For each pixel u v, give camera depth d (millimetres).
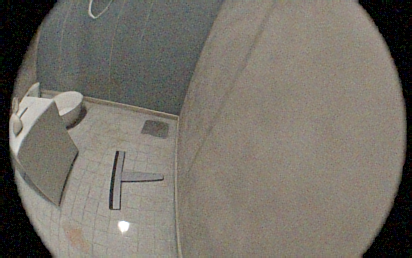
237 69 150
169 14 351
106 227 192
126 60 445
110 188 283
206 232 137
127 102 593
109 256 127
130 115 591
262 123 96
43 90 269
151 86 568
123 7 259
